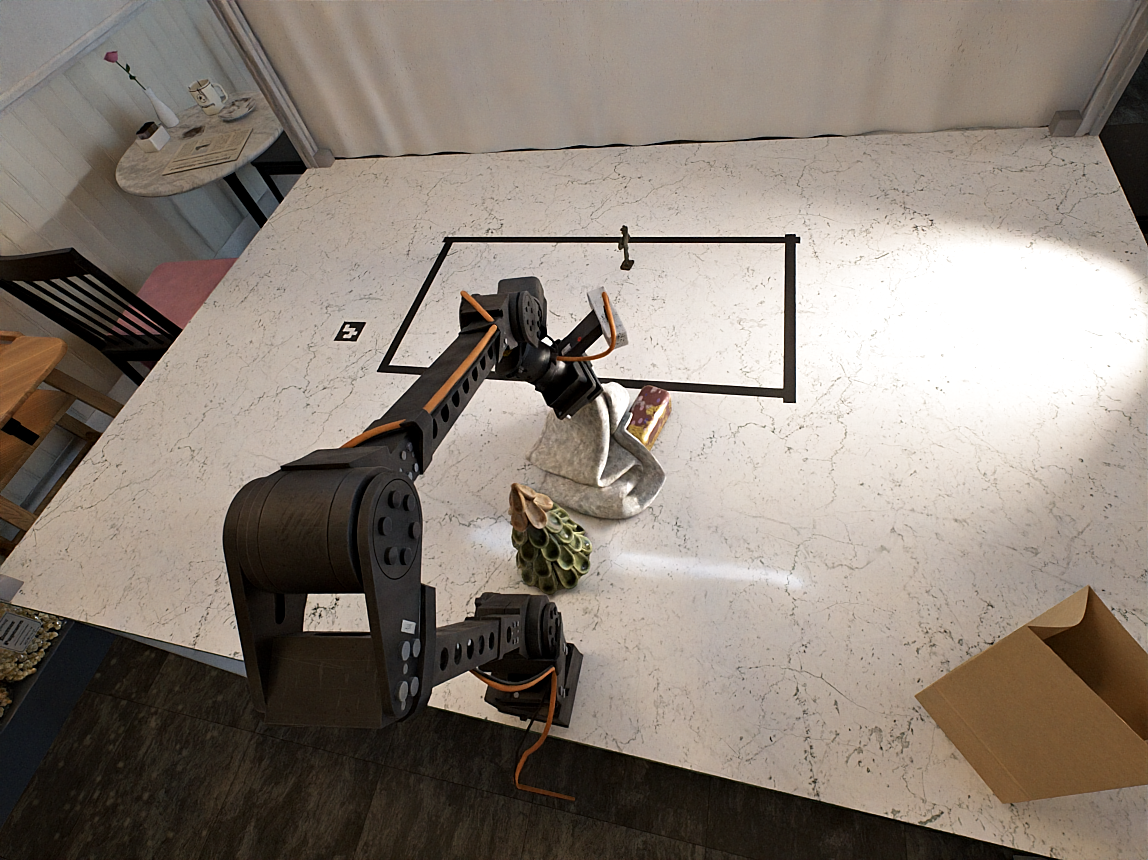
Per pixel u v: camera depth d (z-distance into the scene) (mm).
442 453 1018
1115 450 809
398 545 317
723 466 905
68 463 2162
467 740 1502
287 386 1186
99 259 2230
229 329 1328
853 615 751
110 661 1816
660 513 879
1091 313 940
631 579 830
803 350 1002
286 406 1154
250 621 307
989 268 1030
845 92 1250
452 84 1423
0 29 1891
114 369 2310
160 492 1086
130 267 2344
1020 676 503
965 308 990
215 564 973
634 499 885
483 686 784
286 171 2582
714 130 1379
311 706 310
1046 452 825
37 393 1755
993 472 823
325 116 1586
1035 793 556
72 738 1697
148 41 2354
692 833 1309
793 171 1281
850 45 1178
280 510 297
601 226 1294
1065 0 1046
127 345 1968
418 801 1443
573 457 926
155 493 1087
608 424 877
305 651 318
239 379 1225
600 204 1340
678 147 1412
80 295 2173
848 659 723
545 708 693
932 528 794
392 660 304
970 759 637
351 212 1514
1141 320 916
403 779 1477
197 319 1372
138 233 2366
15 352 1518
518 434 1011
